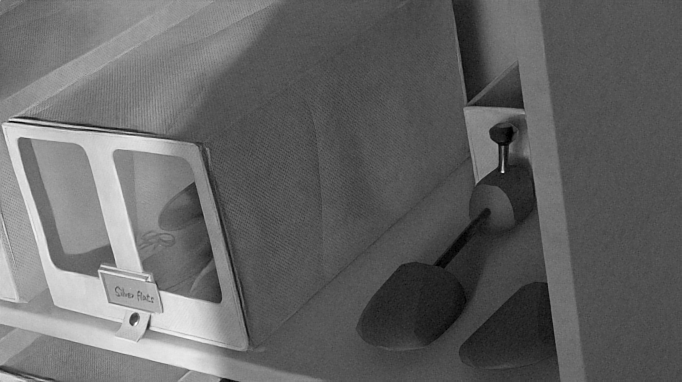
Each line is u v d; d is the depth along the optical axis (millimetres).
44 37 1257
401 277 972
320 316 1005
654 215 842
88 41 1214
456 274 1018
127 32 1201
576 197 747
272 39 1101
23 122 1036
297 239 1013
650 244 841
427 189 1151
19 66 1185
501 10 1213
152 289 1007
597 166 767
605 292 790
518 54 712
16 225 1112
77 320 1082
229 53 1100
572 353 776
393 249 1076
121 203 991
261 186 971
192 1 1270
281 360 960
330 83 1028
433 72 1142
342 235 1057
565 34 719
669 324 879
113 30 1222
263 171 972
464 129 1191
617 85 780
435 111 1153
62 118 1022
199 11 1208
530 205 1064
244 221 959
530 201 1064
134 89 1055
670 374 888
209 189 924
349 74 1047
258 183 968
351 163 1060
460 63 1173
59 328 1091
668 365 883
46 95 1129
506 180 1049
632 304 825
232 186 944
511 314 901
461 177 1169
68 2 1352
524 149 1091
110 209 1002
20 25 1309
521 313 898
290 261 1008
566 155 733
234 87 1014
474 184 1151
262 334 986
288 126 991
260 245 976
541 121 721
